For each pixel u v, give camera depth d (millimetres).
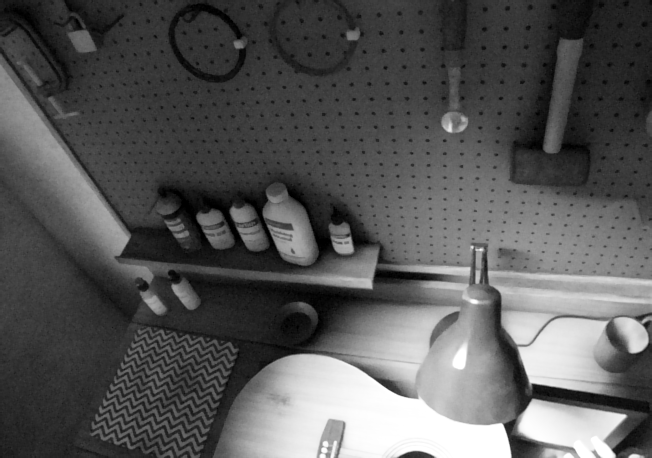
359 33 561
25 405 1278
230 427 866
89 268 1467
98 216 1202
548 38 542
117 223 1103
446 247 895
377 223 889
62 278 1400
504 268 902
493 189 753
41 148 1031
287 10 598
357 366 1013
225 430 864
